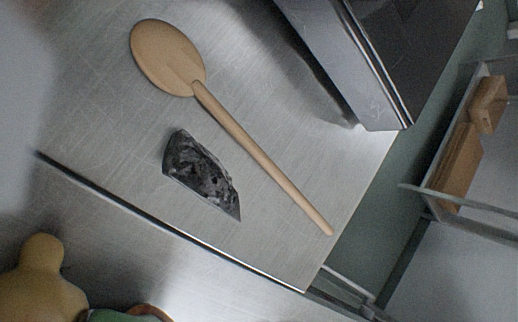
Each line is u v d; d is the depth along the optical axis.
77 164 0.186
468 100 1.995
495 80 1.970
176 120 0.217
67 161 0.182
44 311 0.137
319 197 0.313
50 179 0.178
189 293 0.248
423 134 2.078
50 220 0.182
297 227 0.303
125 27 0.187
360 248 1.886
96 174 0.193
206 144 0.233
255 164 0.262
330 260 1.736
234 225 0.261
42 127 0.171
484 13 2.359
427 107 2.049
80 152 0.185
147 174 0.212
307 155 0.293
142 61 0.188
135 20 0.189
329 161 0.312
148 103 0.204
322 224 0.307
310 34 0.237
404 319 1.907
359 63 0.230
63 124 0.177
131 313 0.185
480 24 2.345
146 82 0.201
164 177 0.220
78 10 0.170
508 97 2.281
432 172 1.856
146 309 0.190
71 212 0.188
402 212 2.102
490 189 1.996
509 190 1.897
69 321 0.148
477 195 2.041
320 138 0.299
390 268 2.164
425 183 1.833
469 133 1.851
